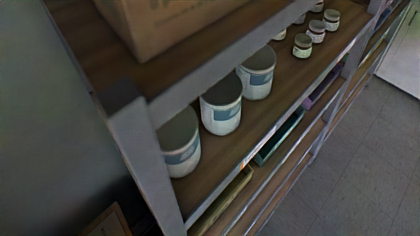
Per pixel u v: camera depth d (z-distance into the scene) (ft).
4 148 2.170
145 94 0.830
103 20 1.162
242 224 3.386
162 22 0.916
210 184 1.669
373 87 7.064
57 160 2.624
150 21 0.875
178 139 1.534
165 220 1.264
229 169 1.738
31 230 2.792
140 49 0.901
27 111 2.170
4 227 2.524
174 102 0.885
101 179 3.254
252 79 2.014
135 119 0.768
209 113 1.800
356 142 5.869
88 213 3.371
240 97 1.776
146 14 0.850
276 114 2.057
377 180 5.236
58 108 2.368
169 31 0.960
